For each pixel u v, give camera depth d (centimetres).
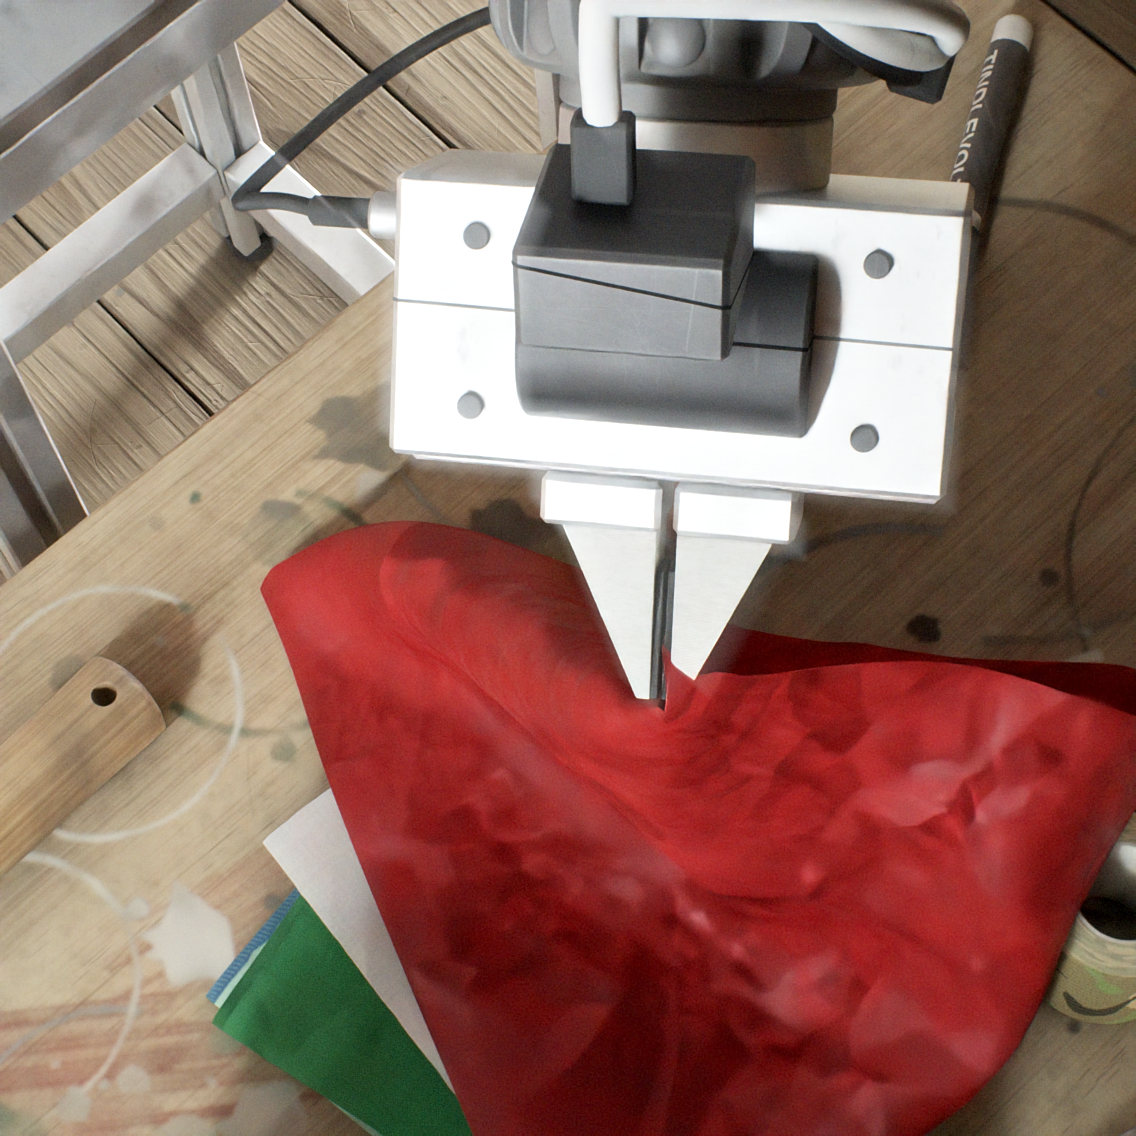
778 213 55.3
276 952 77.0
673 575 59.9
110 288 181.5
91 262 178.6
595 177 48.7
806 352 54.2
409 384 57.8
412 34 202.6
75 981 77.9
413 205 56.7
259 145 182.1
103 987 77.8
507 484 84.4
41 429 106.9
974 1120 74.7
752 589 82.3
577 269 48.0
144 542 84.2
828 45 52.0
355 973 76.6
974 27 91.2
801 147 55.6
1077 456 83.7
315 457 85.1
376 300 87.7
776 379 54.4
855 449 56.1
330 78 201.2
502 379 57.3
